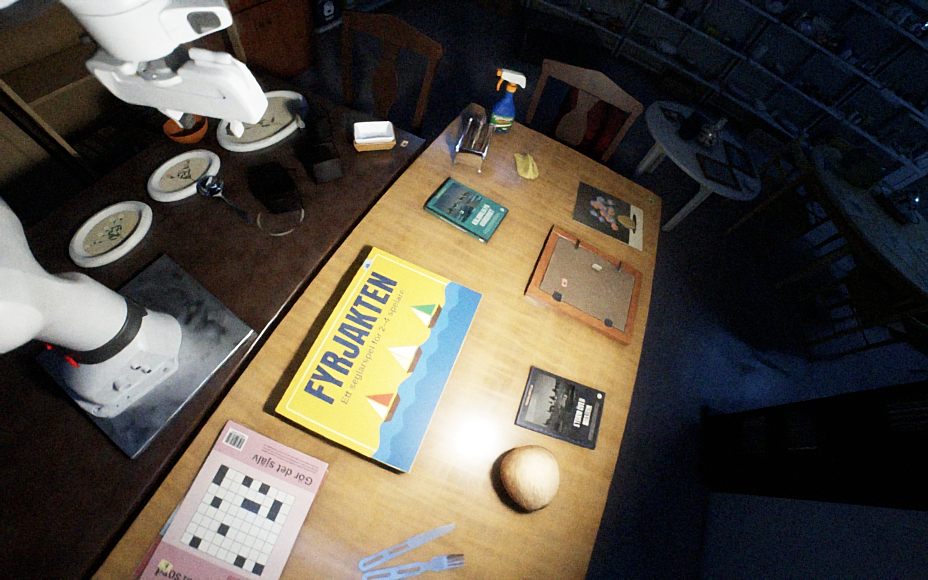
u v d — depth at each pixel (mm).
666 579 1184
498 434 655
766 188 2109
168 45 267
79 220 654
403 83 2382
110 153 1383
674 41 3255
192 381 558
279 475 522
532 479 529
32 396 481
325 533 502
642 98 3200
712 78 3129
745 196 1716
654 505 1330
